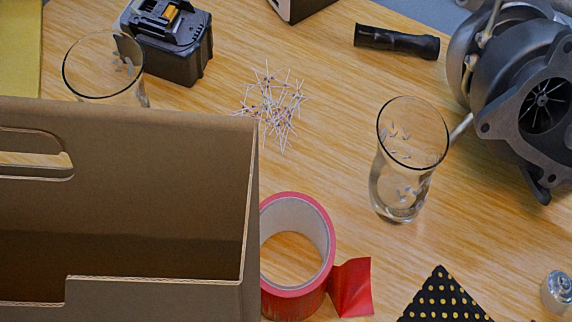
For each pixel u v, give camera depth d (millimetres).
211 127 287
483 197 615
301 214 530
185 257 390
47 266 391
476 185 623
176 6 644
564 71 506
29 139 284
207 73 657
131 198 327
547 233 600
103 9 692
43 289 414
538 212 615
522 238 591
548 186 576
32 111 274
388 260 551
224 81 654
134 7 608
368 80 692
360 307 516
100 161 302
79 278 229
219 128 288
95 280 230
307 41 716
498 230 592
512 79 531
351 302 515
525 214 610
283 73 676
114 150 296
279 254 536
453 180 622
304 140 622
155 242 374
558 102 561
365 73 699
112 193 323
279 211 524
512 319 535
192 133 289
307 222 534
